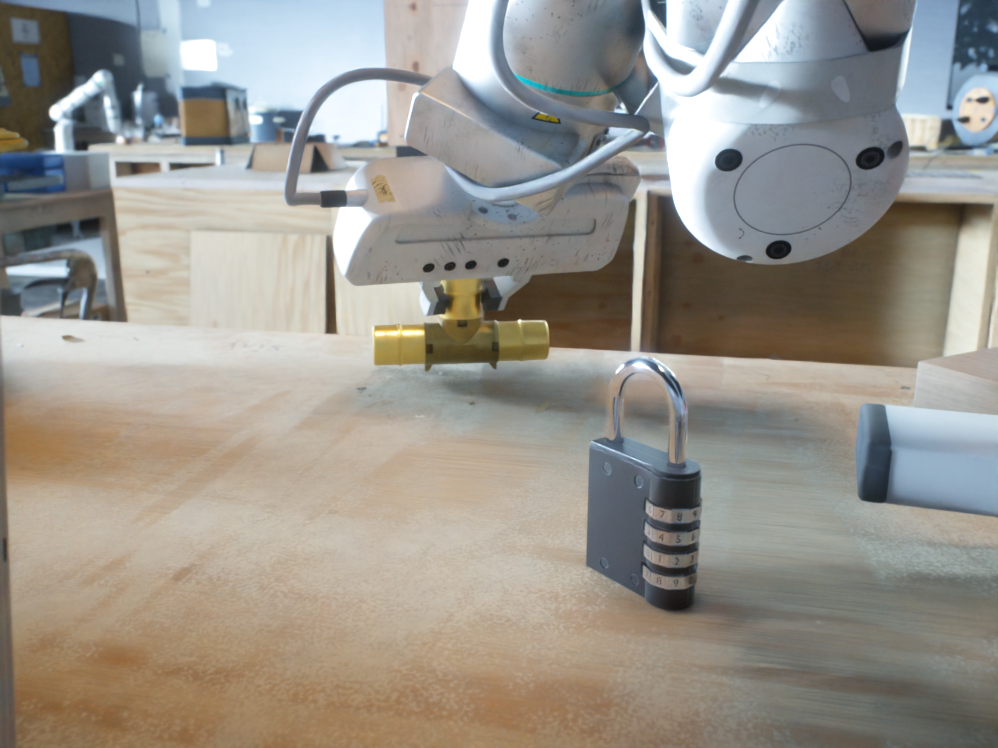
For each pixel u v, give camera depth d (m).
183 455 0.537
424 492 0.486
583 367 0.717
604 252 0.670
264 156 2.462
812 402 0.634
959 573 0.402
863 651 0.345
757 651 0.345
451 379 0.685
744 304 2.270
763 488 0.492
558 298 2.349
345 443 0.556
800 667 0.335
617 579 0.393
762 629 0.360
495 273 0.648
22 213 3.493
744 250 0.423
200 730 0.301
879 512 0.462
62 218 3.708
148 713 0.309
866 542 0.431
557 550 0.423
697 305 2.295
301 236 2.193
